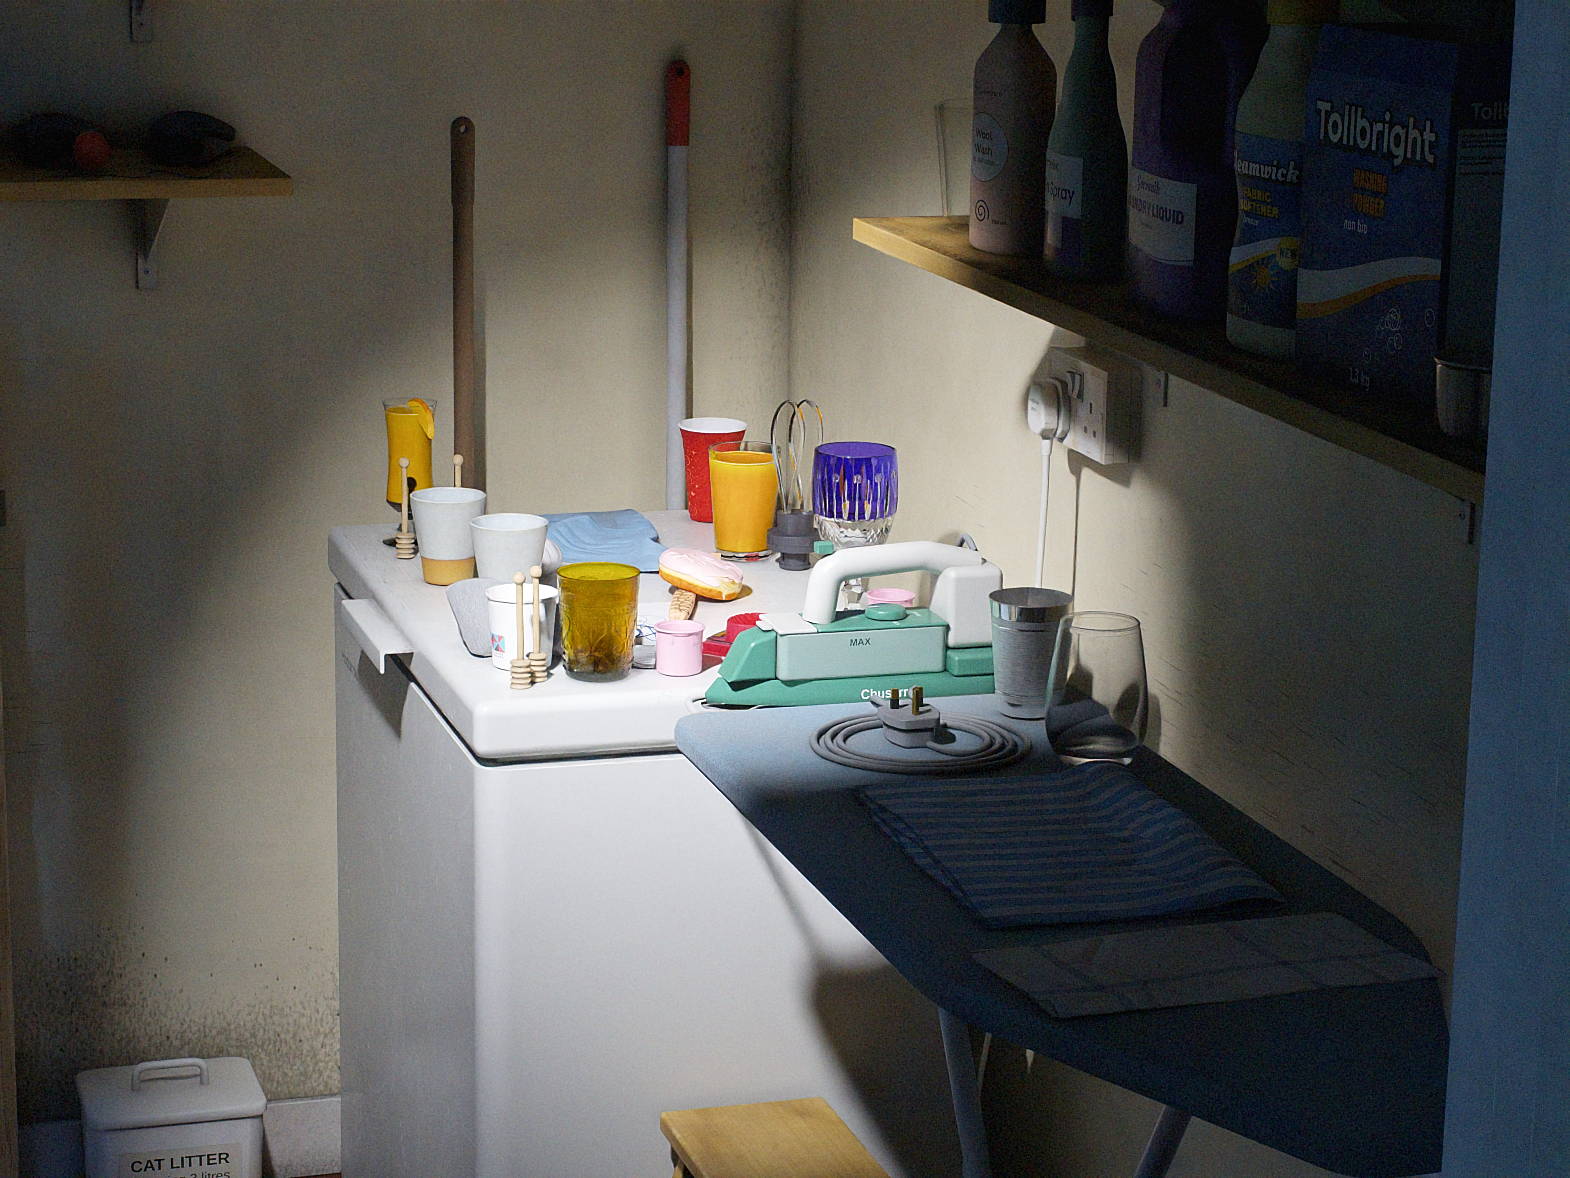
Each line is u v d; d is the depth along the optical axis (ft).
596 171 13.641
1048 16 11.172
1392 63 7.453
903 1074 11.370
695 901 11.019
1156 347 8.323
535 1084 10.998
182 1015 13.910
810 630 10.437
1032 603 10.335
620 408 13.884
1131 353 8.471
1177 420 10.357
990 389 11.850
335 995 14.080
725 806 10.977
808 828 9.158
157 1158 13.345
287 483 13.556
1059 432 10.874
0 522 12.815
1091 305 8.856
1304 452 9.544
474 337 13.645
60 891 13.652
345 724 12.981
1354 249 7.634
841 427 13.428
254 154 12.980
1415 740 9.005
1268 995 7.968
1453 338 7.356
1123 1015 7.832
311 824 13.891
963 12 11.913
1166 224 8.582
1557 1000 2.740
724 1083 11.189
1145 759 9.846
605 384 13.844
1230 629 10.071
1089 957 8.189
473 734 10.721
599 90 13.573
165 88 13.085
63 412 13.242
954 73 12.028
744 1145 10.818
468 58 13.395
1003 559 11.815
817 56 13.476
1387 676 9.138
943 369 12.289
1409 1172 7.190
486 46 13.405
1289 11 7.969
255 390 13.438
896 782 9.493
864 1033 11.296
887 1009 11.301
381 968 12.521
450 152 13.455
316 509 13.613
